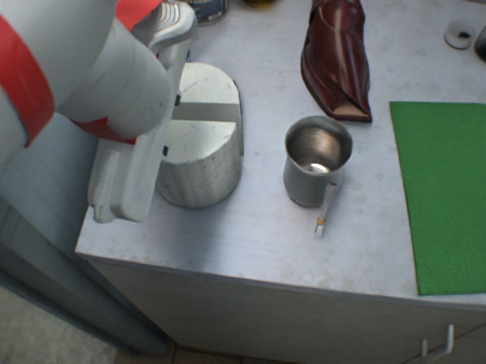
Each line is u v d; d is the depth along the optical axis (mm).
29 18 158
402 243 600
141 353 1415
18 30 155
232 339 1070
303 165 654
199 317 885
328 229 615
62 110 273
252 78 736
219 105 569
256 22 792
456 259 583
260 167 662
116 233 628
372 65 737
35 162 587
